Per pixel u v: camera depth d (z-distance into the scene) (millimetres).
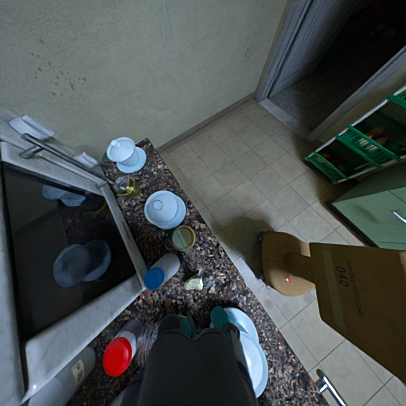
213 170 1363
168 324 98
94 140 995
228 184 1299
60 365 103
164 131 1298
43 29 531
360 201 866
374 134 852
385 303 315
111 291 180
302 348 880
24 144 194
